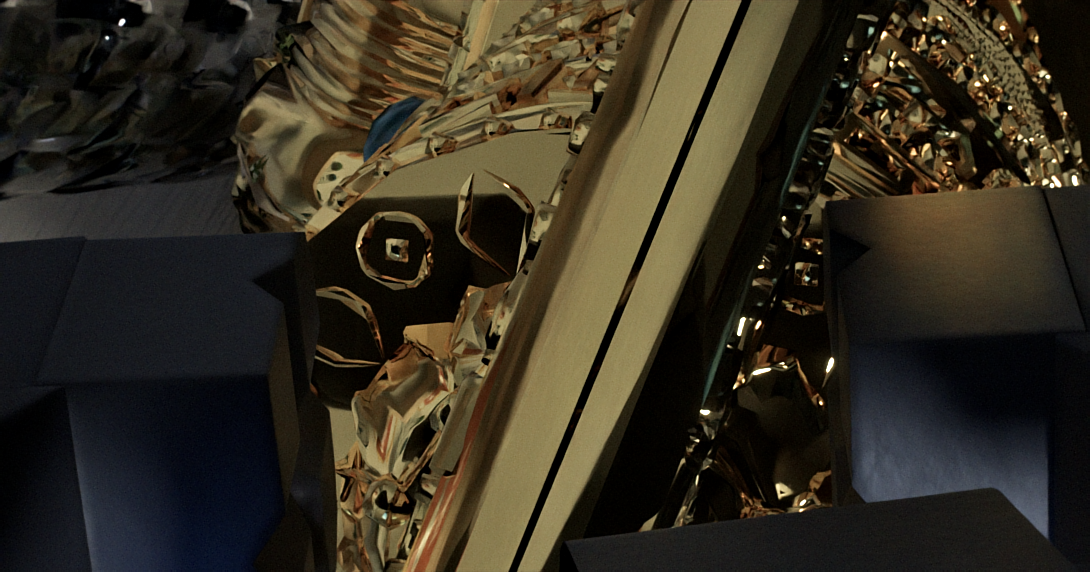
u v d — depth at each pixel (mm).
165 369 125
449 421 123
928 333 124
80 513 126
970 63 180
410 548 123
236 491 127
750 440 146
